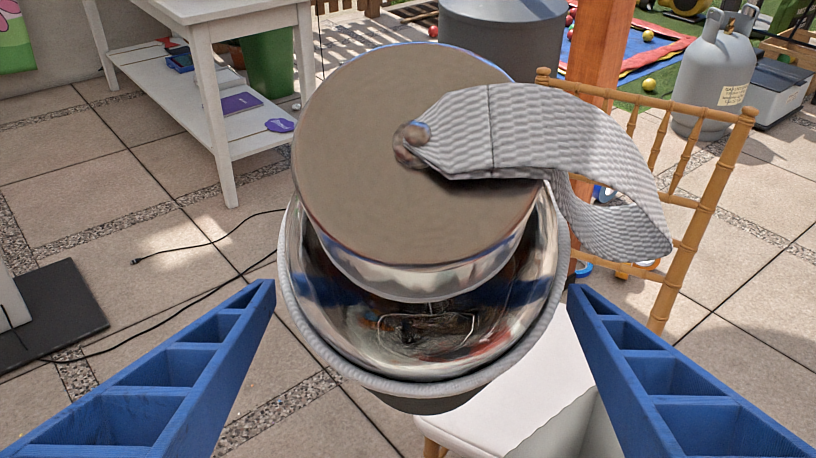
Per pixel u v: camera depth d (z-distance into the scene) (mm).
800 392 1659
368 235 93
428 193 95
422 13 4239
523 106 93
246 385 1637
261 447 1487
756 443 96
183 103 2558
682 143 2791
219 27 1933
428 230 93
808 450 88
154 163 2548
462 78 102
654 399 100
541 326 142
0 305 1693
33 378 1640
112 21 3162
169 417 101
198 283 1959
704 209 1056
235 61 3334
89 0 2839
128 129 2781
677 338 1810
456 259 92
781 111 2910
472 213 94
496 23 1734
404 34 3884
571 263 1913
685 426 101
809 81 2972
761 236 2230
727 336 1821
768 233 2246
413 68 103
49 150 2616
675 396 101
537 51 1805
